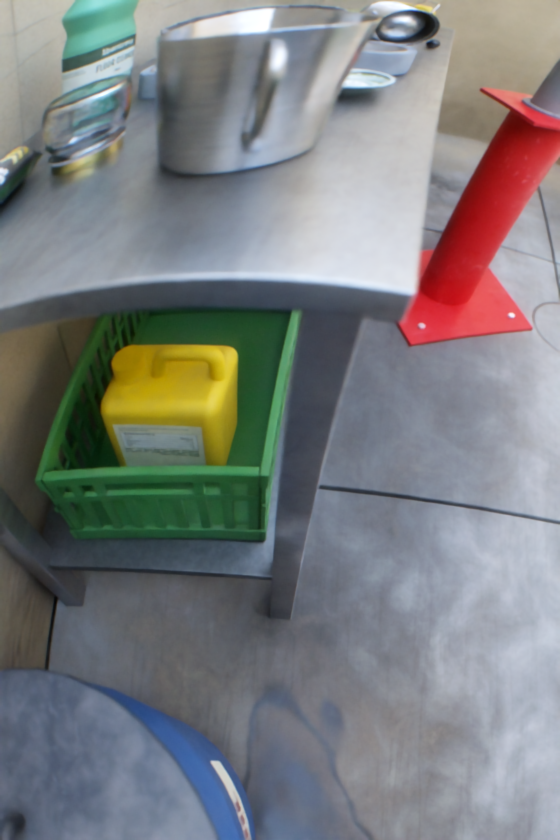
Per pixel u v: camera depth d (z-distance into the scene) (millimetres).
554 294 1406
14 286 178
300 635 1053
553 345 1359
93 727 386
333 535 1099
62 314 210
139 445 669
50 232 186
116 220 203
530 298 1372
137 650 950
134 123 210
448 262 1107
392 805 1060
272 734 1011
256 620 1030
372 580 1110
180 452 703
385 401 1177
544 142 678
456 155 1454
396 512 1146
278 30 94
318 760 1030
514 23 716
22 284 180
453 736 1115
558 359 1354
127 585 957
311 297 252
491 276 1330
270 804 990
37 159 156
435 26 308
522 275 1384
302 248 238
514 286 1363
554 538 1252
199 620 996
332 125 267
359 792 1045
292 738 1021
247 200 233
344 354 333
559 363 1352
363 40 136
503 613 1185
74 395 572
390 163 272
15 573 697
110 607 941
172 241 215
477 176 831
